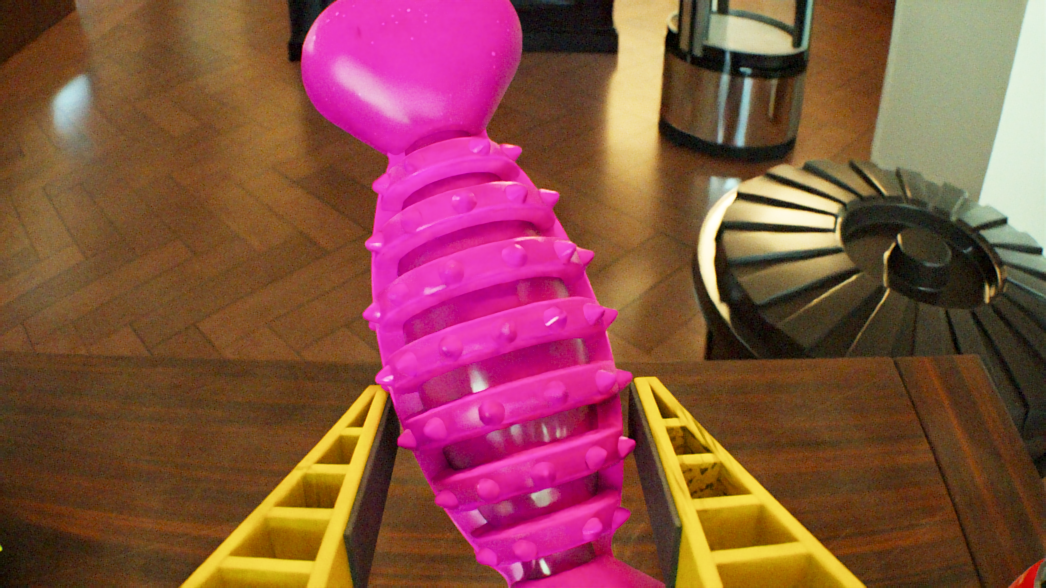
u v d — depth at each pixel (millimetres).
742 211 841
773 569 90
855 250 809
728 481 111
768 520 100
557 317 120
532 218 137
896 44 1693
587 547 129
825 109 2521
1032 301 691
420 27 137
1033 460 626
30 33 3747
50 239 1935
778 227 812
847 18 3507
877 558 309
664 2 3489
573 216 1945
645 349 1553
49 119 2678
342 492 108
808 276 731
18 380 404
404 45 136
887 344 653
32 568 300
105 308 1677
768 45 2084
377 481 121
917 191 866
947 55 1427
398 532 333
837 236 786
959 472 343
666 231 1890
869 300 704
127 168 2249
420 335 129
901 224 854
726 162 2179
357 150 2254
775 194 863
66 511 330
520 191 128
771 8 3520
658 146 2252
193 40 3272
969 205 876
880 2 3887
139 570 308
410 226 127
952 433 365
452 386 125
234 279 1757
